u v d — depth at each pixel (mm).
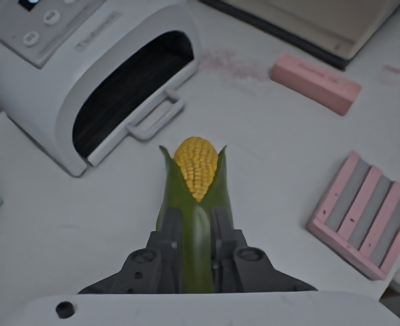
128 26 164
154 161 247
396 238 182
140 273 76
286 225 220
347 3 191
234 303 53
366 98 227
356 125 224
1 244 260
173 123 251
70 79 165
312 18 213
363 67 233
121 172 250
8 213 265
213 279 112
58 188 258
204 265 166
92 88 182
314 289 74
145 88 251
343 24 202
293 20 225
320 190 220
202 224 166
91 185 253
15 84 186
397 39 232
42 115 180
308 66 215
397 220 187
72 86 167
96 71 172
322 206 196
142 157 249
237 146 237
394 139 216
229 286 90
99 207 247
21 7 180
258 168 231
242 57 255
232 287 89
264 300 54
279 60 220
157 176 244
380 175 192
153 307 53
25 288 246
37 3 178
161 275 88
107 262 237
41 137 200
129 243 237
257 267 78
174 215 113
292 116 235
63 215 252
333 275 207
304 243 215
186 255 168
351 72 234
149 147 250
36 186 264
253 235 222
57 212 254
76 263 242
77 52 165
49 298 59
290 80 229
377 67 230
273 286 69
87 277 238
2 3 190
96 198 249
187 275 168
